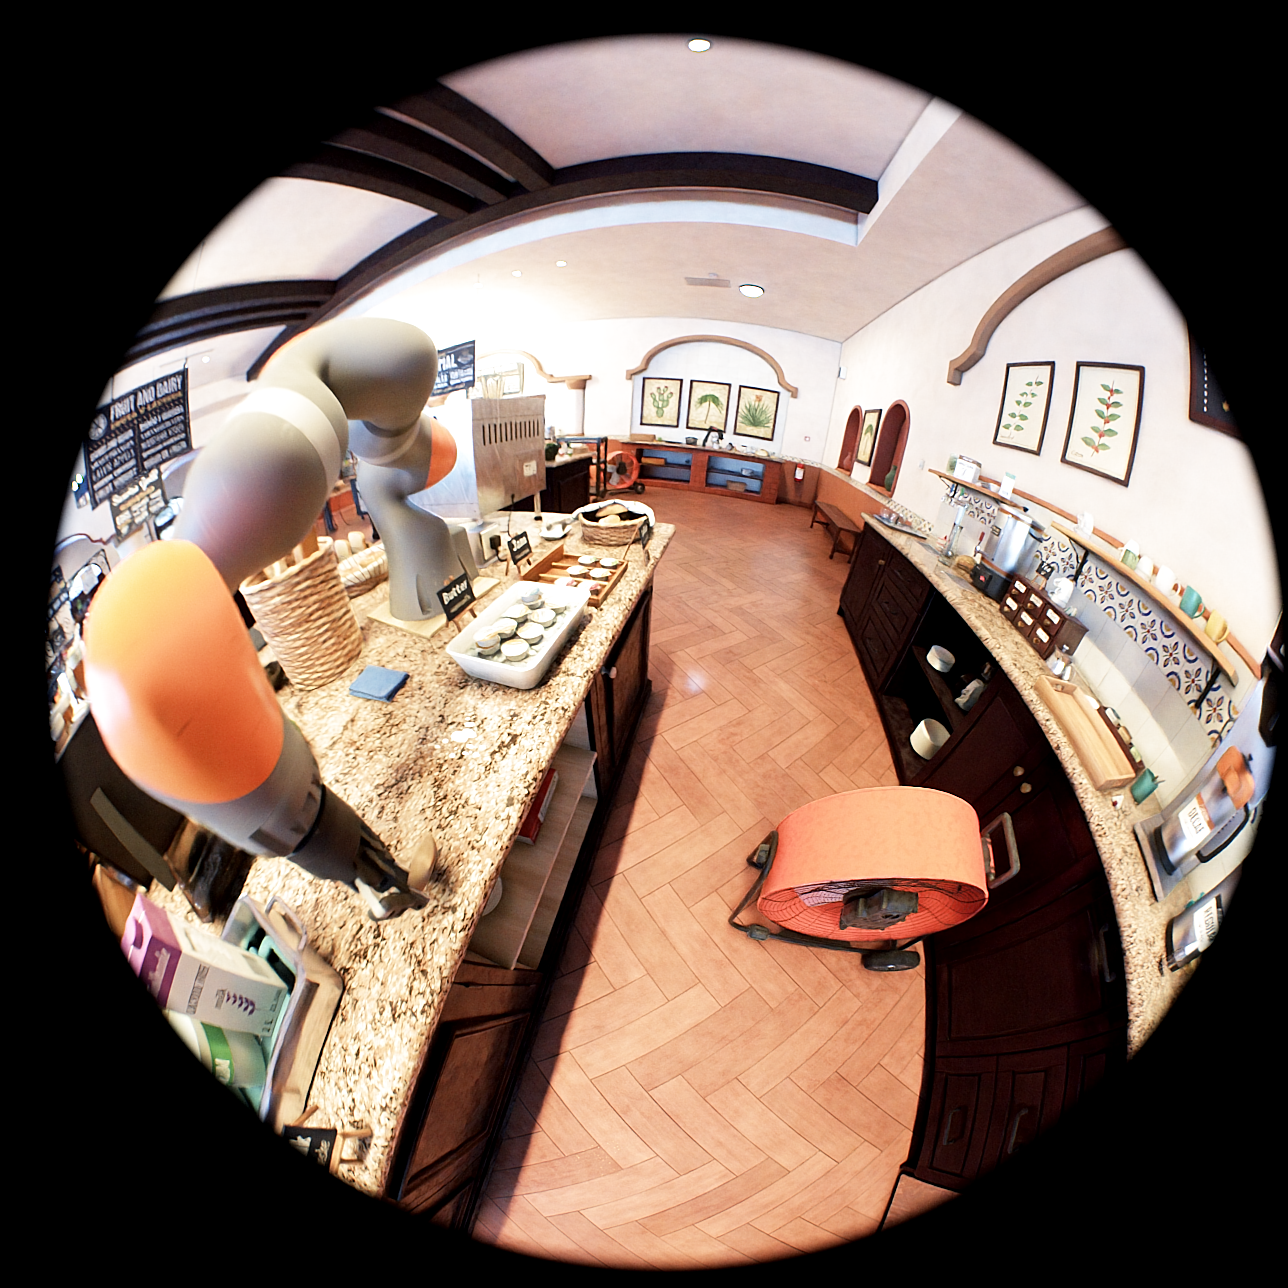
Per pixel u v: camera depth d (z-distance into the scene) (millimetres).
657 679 1976
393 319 179
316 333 125
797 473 5886
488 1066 324
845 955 831
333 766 371
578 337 4985
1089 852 302
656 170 837
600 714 998
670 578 3031
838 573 3596
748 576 3221
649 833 1251
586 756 1008
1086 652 751
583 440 4320
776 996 739
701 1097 443
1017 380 919
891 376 2655
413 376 234
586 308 4041
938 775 1099
